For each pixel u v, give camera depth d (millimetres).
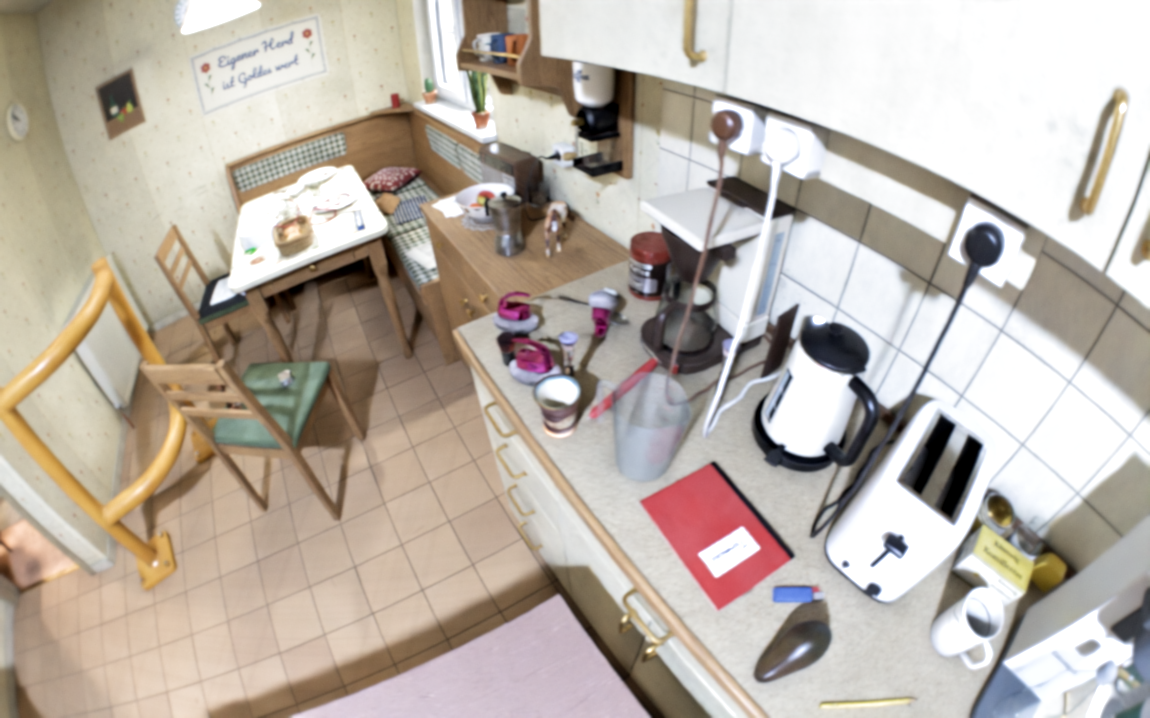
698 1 462
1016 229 299
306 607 1286
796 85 416
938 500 536
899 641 485
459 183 2484
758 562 610
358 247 1816
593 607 1077
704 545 638
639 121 1126
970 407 638
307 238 1669
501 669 618
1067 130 206
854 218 733
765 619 548
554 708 570
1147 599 175
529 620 686
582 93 1069
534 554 1515
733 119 524
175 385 1560
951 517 450
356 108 2727
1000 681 371
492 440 1268
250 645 1128
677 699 800
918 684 427
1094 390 417
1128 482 364
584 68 1022
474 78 1801
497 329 1036
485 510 1647
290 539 1485
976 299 578
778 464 707
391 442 1879
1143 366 331
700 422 828
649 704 1109
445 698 572
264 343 2382
